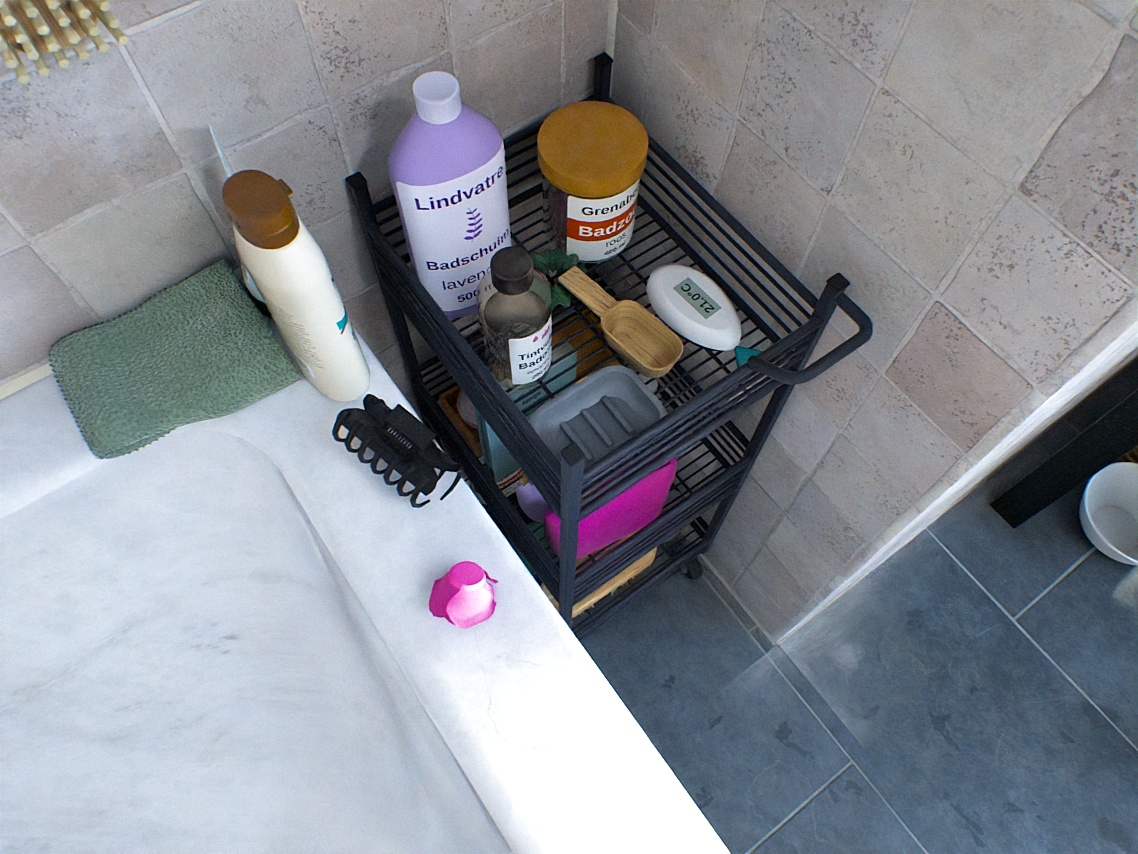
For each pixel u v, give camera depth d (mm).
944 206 517
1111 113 403
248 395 596
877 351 647
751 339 798
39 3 419
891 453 704
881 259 589
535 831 485
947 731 1134
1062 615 1211
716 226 709
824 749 1121
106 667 693
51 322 594
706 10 604
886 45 490
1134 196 415
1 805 696
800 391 773
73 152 510
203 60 516
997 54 435
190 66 513
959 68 458
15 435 596
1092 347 482
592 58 729
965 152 485
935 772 1110
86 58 432
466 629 538
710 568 1234
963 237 518
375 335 844
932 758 1118
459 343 625
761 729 1131
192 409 581
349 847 845
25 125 481
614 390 692
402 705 665
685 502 848
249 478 644
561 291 721
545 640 536
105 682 699
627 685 1154
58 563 628
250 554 700
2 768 683
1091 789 1104
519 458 667
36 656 656
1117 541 1258
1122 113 398
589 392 686
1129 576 1240
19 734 678
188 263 628
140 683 717
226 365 595
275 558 701
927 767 1113
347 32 562
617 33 713
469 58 644
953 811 1088
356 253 733
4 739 673
